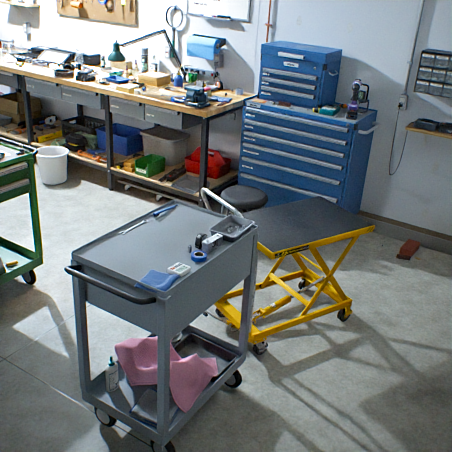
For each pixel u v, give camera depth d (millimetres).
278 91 4059
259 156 4212
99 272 2075
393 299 3551
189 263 2085
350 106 3802
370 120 3979
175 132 4960
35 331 3037
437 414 2655
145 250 2155
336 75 4075
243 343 2627
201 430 2477
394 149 4119
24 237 3998
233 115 4750
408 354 3054
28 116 5119
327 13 4038
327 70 3899
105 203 4616
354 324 3278
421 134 3975
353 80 4106
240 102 4347
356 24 3954
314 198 3324
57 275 3565
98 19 5182
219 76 4716
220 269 2190
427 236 4197
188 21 4693
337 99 4223
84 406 2563
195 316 2119
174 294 1936
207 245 2150
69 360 2841
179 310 1999
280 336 3130
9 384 2661
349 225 3011
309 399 2693
